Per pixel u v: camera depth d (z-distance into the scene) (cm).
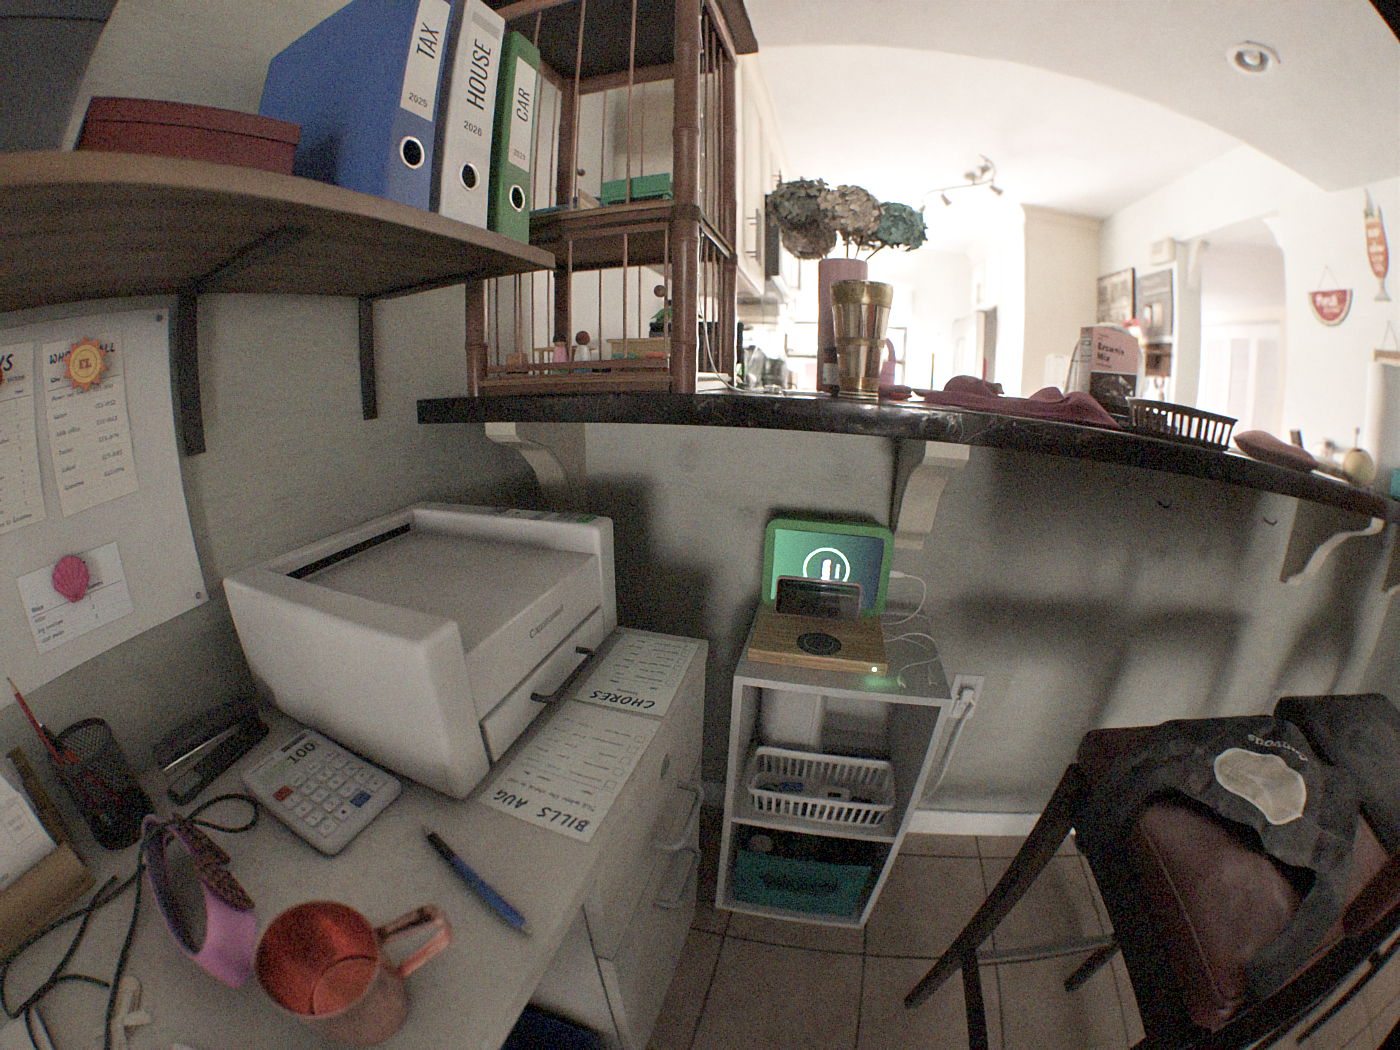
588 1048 49.9
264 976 14.7
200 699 40.4
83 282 19.0
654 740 47.9
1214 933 15.7
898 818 78.3
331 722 40.6
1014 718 97.2
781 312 285.2
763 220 196.6
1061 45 68.0
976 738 101.1
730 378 93.1
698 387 73.2
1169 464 46.1
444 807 37.2
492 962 24.1
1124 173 163.0
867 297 59.0
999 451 84.2
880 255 422.8
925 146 206.3
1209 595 75.4
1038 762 98.1
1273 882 15.4
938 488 77.4
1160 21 39.6
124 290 25.4
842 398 63.7
